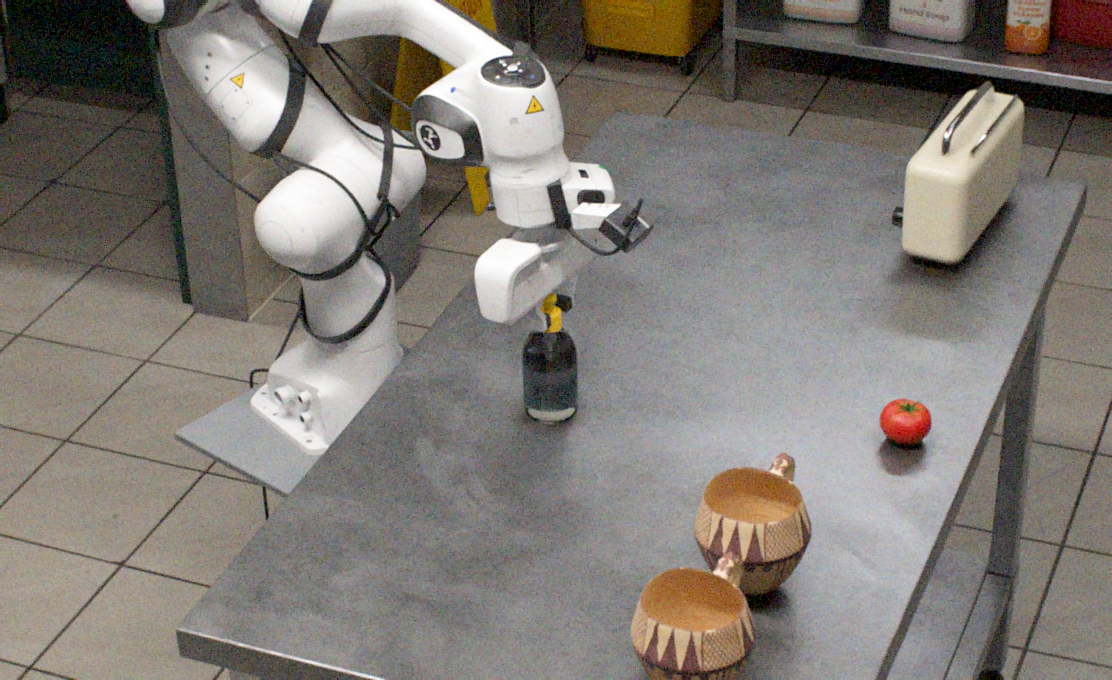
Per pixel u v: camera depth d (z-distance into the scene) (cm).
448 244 485.7
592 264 298.1
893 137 523.3
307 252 265.5
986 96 301.4
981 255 297.6
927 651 330.6
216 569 390.9
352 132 273.1
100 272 479.6
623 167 321.1
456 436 264.9
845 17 528.2
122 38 520.5
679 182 316.8
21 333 459.6
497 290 250.0
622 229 245.3
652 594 224.3
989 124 296.0
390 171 273.0
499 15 556.2
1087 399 428.7
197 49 269.5
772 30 527.6
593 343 281.5
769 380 273.4
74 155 526.6
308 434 288.6
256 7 256.8
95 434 427.2
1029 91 542.6
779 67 556.8
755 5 540.2
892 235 302.7
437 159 251.4
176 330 459.0
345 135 272.8
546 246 253.3
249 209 452.5
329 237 266.2
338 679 230.3
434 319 459.6
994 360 275.8
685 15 542.1
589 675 228.0
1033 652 366.5
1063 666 362.9
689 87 548.7
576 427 265.9
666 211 309.8
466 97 246.7
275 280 469.2
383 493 255.6
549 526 249.6
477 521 250.7
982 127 295.3
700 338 281.9
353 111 489.1
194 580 388.4
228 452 287.3
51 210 504.0
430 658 230.9
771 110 536.5
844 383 272.4
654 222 307.3
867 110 535.5
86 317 463.9
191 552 395.2
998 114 298.5
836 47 522.0
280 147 271.2
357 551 246.6
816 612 235.6
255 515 404.1
